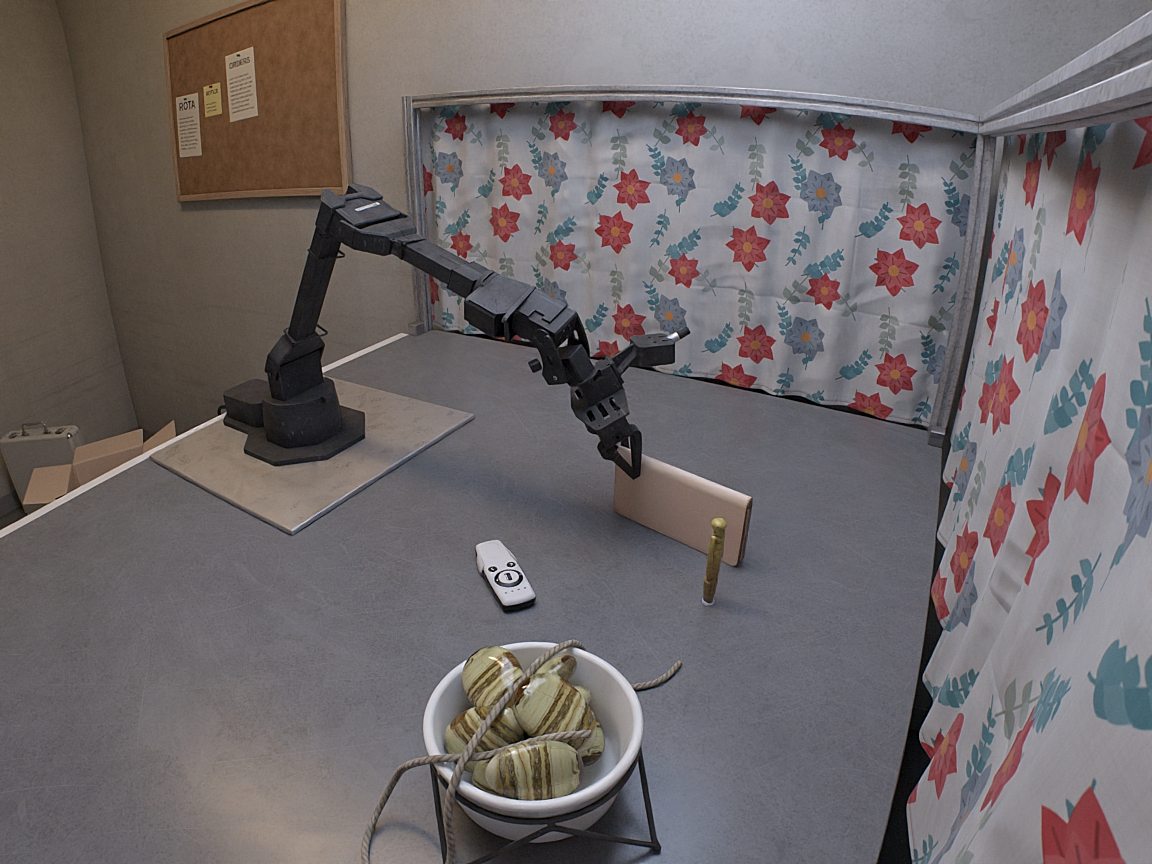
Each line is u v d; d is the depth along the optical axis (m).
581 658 0.535
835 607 0.712
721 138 1.105
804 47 1.017
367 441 1.062
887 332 1.096
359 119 1.535
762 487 0.948
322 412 1.026
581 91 1.154
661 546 0.826
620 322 1.352
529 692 0.454
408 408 1.174
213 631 0.671
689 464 1.010
